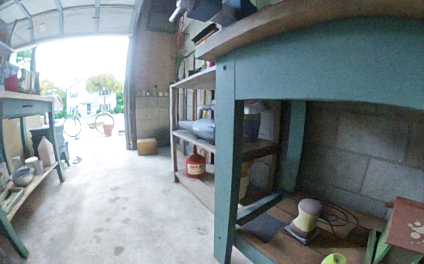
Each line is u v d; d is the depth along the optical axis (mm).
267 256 351
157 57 2418
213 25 1268
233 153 407
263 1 900
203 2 228
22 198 304
